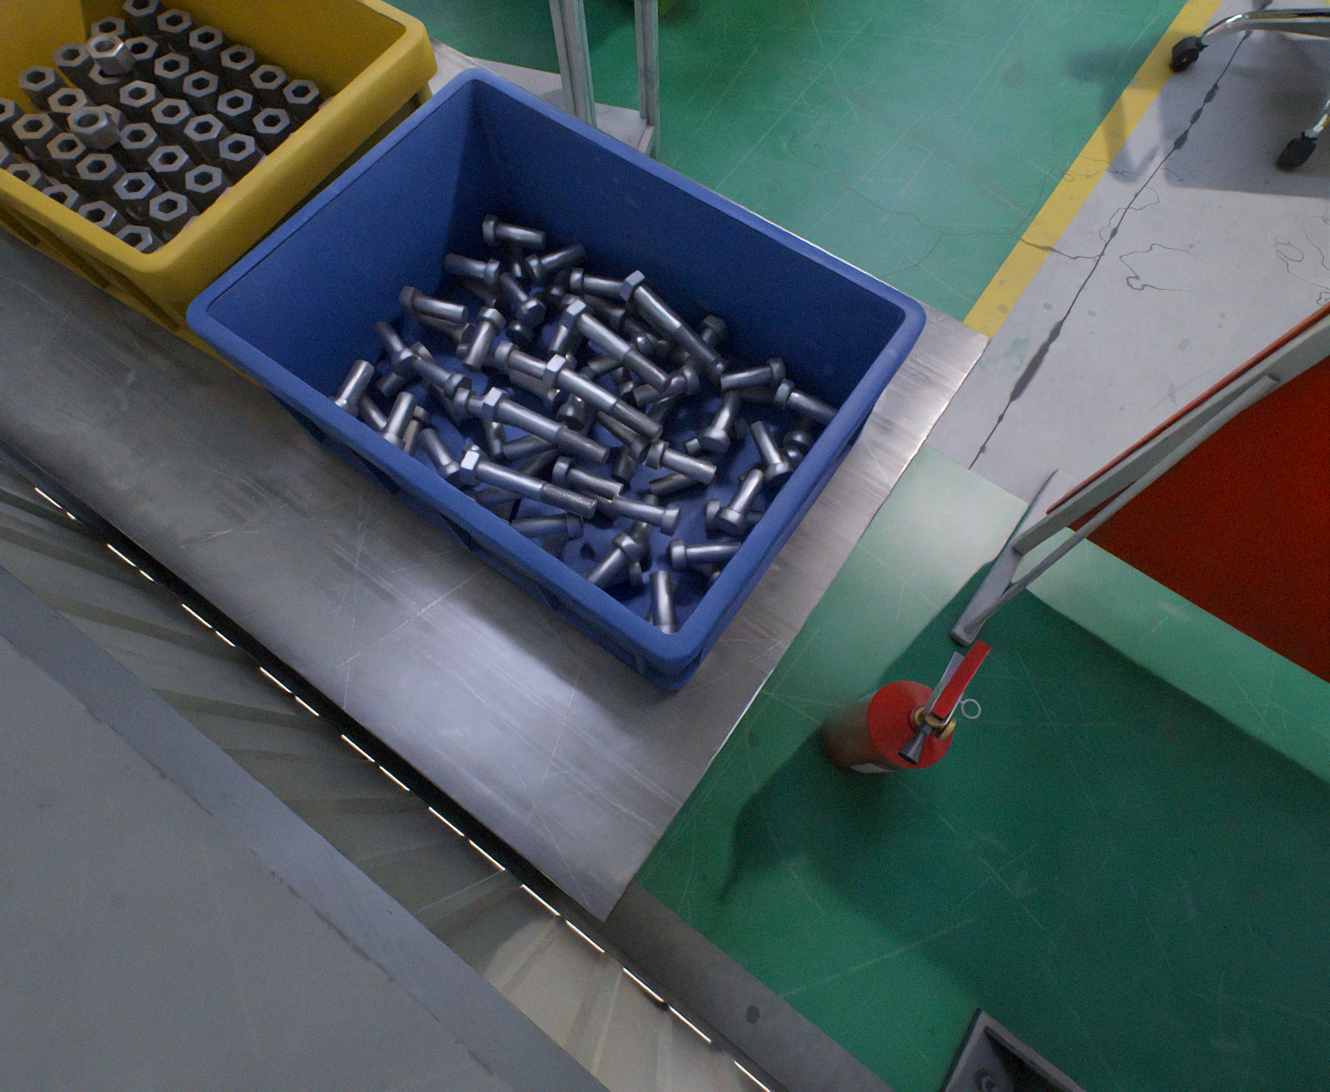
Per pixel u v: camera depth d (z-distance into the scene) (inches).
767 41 73.98
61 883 10.22
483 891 36.83
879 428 22.66
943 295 62.55
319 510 21.61
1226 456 36.46
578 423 20.38
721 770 48.35
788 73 72.34
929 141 69.05
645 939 44.70
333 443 21.72
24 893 10.18
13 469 53.98
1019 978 44.06
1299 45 73.07
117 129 23.62
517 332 22.41
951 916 45.23
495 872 44.17
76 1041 9.57
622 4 75.90
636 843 18.32
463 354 22.46
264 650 51.19
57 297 24.35
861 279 17.39
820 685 50.40
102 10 25.99
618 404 19.36
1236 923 45.24
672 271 21.49
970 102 70.86
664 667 14.95
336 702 19.58
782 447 21.96
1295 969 44.42
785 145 68.88
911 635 51.69
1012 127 69.65
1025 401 58.72
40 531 45.16
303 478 22.00
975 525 54.77
